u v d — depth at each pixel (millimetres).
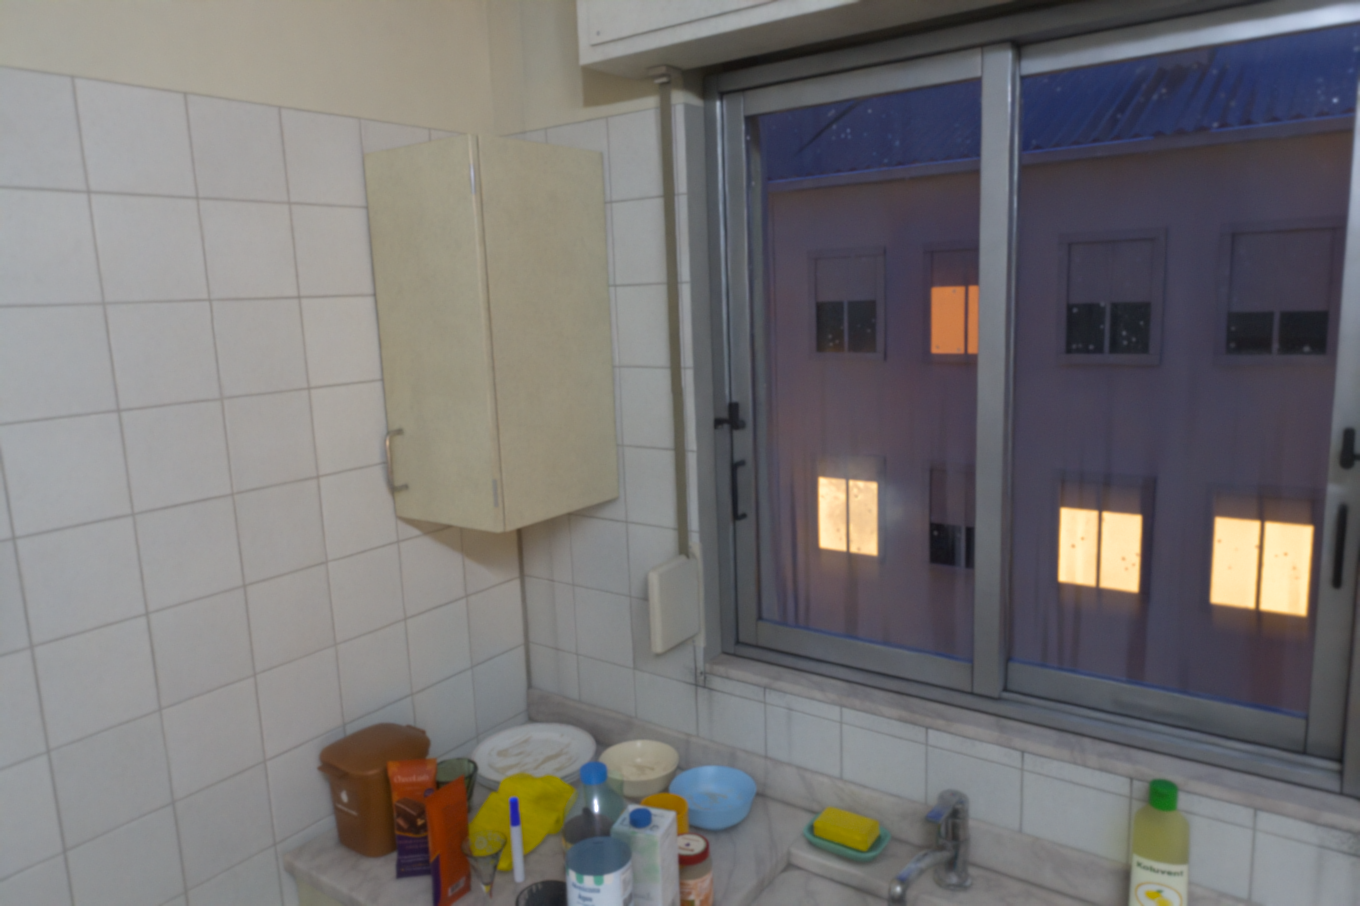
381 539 1697
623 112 1656
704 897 1363
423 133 1712
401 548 1734
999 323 1403
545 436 1623
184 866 1441
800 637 1699
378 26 1620
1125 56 1286
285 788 1573
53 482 1259
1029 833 1426
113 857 1355
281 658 1551
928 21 1578
